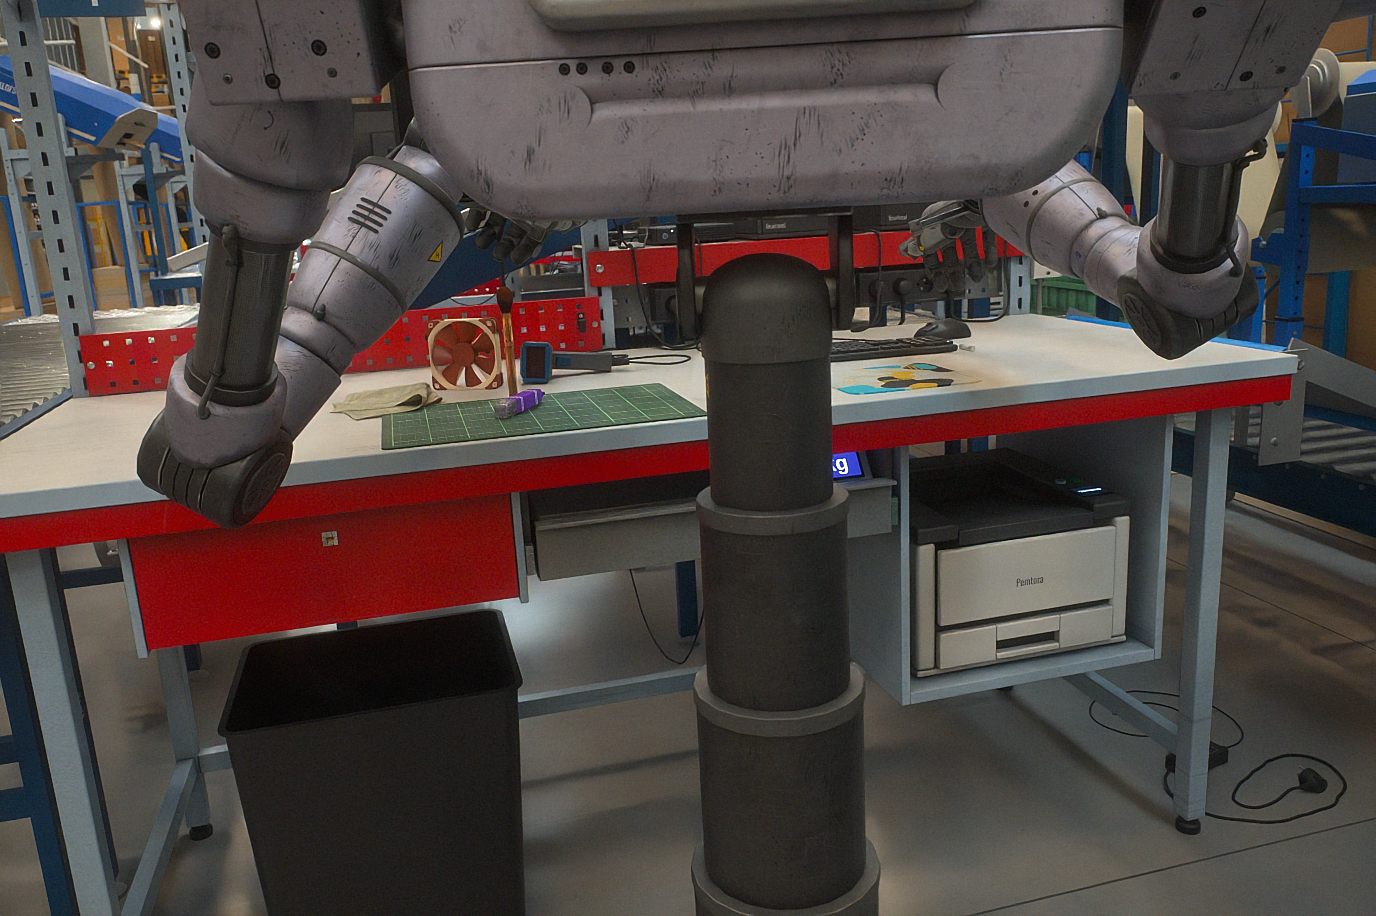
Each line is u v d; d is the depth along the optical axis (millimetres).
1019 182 764
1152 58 794
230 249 921
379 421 1615
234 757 1542
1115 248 1319
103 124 6710
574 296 3859
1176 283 1142
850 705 907
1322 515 2412
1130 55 812
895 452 1664
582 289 3861
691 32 743
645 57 747
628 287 2267
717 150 759
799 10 711
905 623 1714
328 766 1578
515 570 1518
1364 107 3225
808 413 857
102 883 1493
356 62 783
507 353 1704
